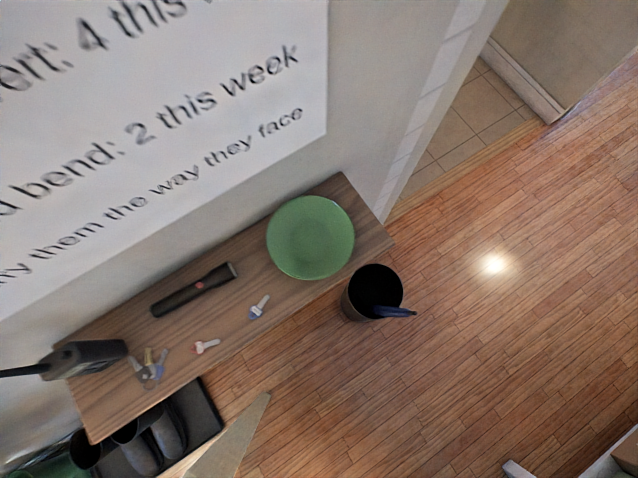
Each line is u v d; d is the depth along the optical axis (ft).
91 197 1.042
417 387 4.902
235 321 1.829
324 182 2.064
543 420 4.781
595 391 4.890
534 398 4.862
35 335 1.599
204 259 1.926
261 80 1.040
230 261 1.923
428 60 1.556
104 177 1.004
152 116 0.918
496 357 5.020
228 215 1.710
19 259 1.089
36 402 2.467
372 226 1.984
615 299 5.266
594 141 6.066
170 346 1.792
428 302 5.249
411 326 5.146
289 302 1.858
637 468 3.599
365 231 1.975
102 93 0.783
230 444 2.761
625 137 6.091
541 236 5.556
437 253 5.472
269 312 1.842
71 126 0.807
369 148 2.051
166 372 1.755
